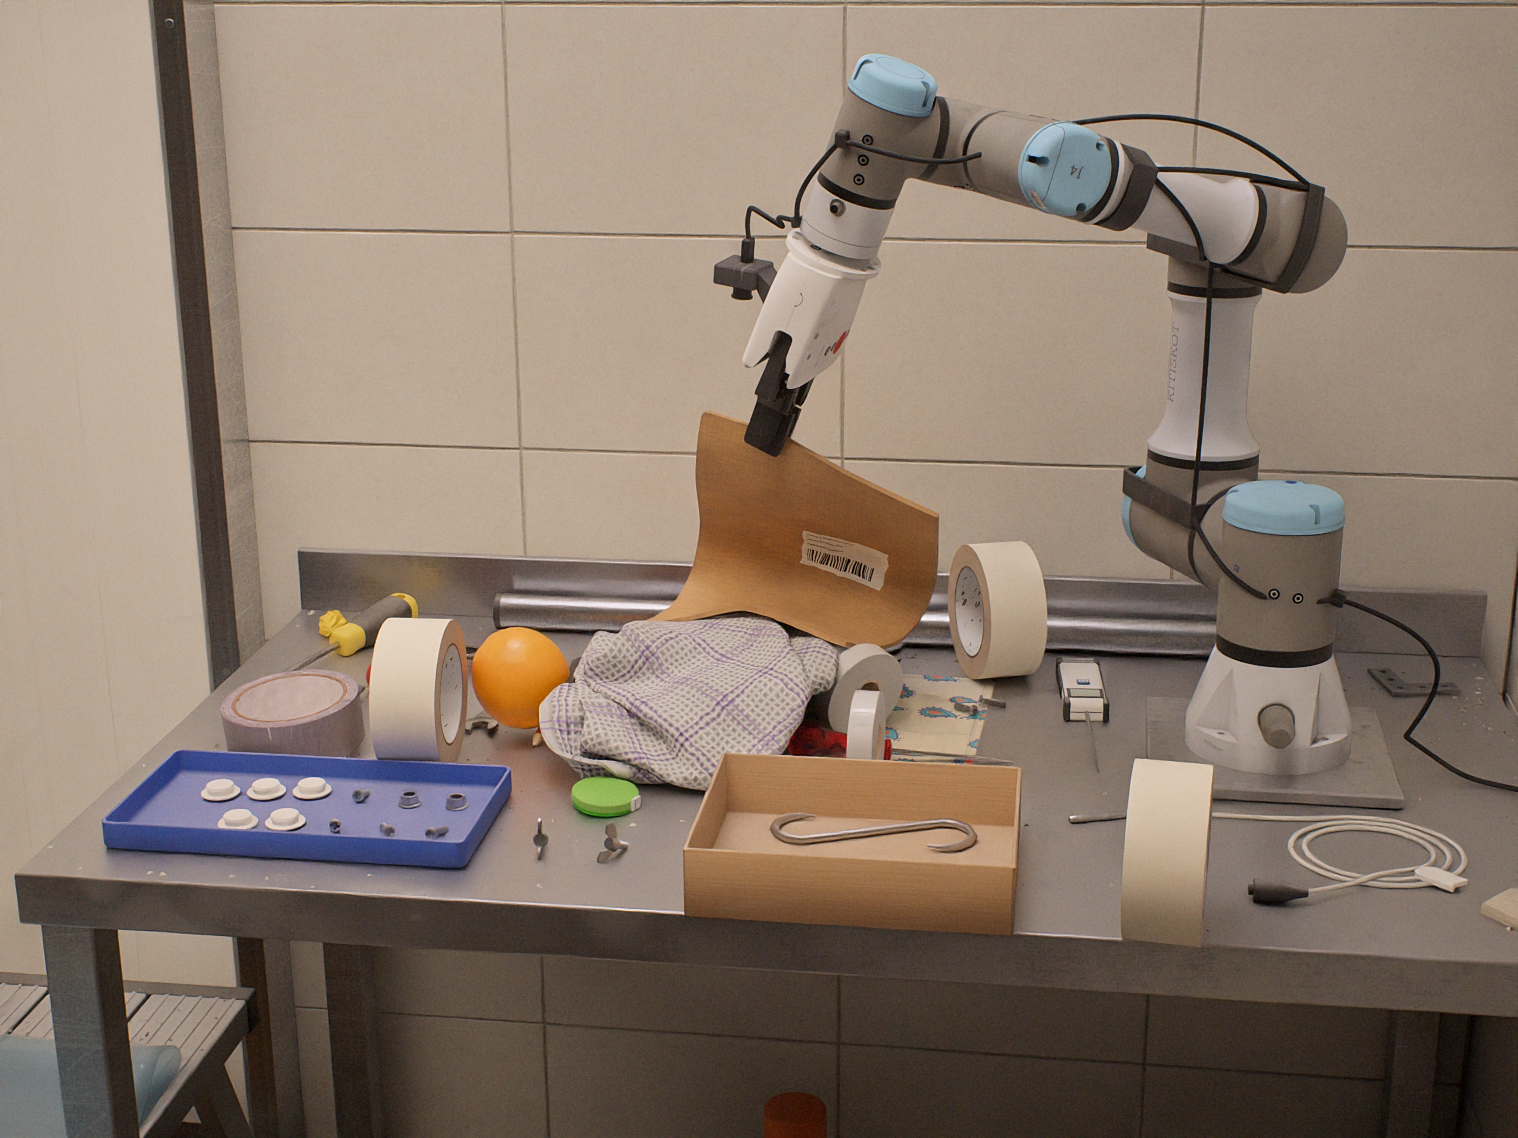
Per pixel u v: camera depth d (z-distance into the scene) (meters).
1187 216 1.520
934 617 1.922
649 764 1.611
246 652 2.039
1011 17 1.812
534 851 1.523
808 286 1.578
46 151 1.900
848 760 1.554
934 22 1.822
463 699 1.704
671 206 1.902
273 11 1.899
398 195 1.934
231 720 1.662
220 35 1.912
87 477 1.991
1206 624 1.893
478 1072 2.204
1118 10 1.798
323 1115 2.246
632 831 1.555
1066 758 1.683
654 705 1.634
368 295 1.967
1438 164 1.800
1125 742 1.715
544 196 1.916
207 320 1.923
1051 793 1.618
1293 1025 2.058
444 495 2.016
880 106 1.522
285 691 1.738
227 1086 2.027
